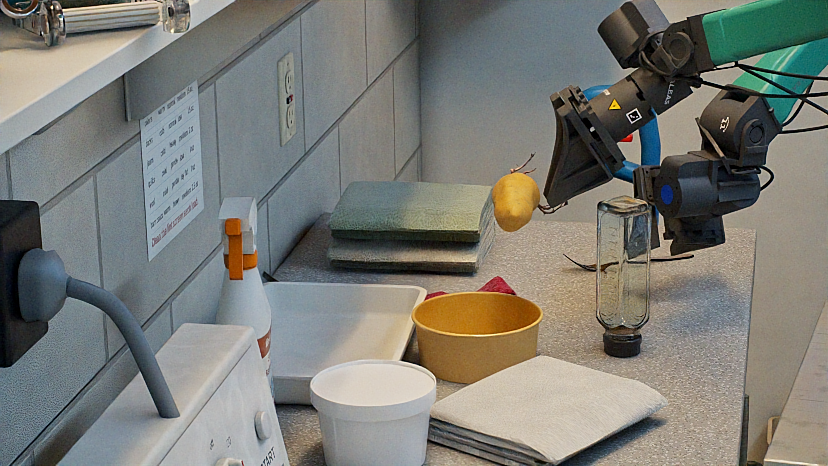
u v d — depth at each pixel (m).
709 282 2.470
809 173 3.427
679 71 2.101
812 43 2.288
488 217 2.593
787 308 3.508
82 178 1.842
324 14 2.771
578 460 1.949
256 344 1.818
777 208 3.457
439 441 1.990
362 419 1.883
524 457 1.919
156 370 1.600
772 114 2.271
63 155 1.791
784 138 3.417
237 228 1.884
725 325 2.317
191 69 1.935
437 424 1.986
